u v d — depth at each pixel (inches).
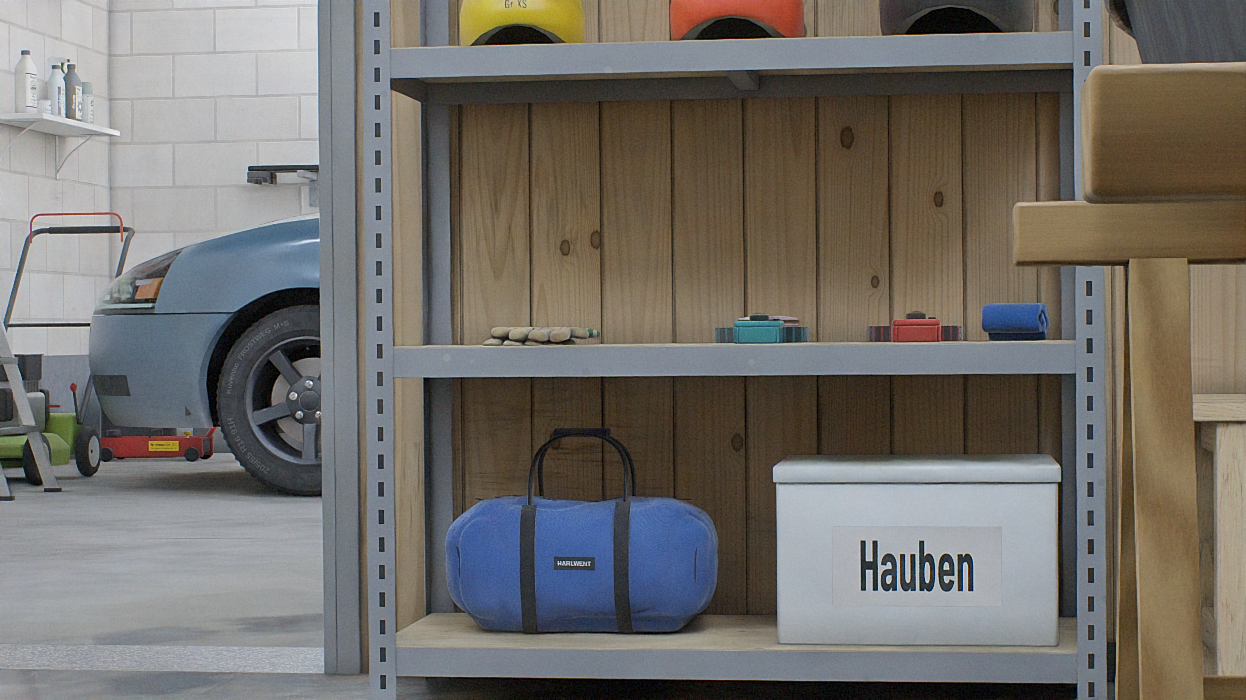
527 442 146.51
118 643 163.51
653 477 145.48
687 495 145.21
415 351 130.53
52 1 402.32
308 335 309.45
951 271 142.90
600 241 145.82
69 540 246.36
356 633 147.62
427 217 146.23
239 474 360.71
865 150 143.51
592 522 133.88
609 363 129.09
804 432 144.21
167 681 145.37
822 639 129.65
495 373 129.95
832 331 143.91
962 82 141.65
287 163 425.52
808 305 144.09
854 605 129.38
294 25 425.06
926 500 128.80
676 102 145.03
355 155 147.46
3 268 380.65
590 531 133.60
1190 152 32.16
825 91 142.76
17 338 386.25
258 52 426.01
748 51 127.88
